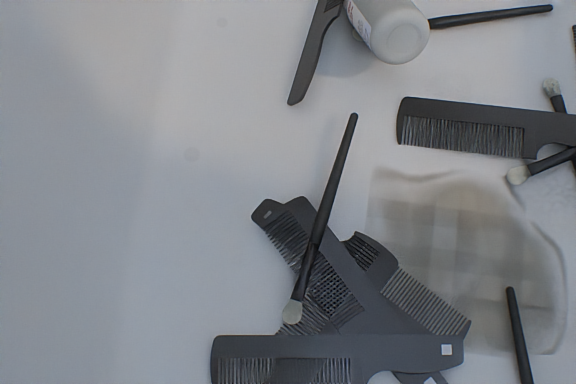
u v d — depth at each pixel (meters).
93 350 0.609
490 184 0.681
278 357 0.628
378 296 0.644
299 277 0.638
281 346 0.630
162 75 0.695
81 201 0.605
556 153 0.676
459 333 0.640
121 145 0.654
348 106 0.703
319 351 0.629
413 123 0.695
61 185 0.577
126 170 0.656
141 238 0.654
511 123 0.689
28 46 0.520
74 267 0.596
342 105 0.703
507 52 0.721
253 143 0.690
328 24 0.698
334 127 0.696
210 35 0.718
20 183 0.523
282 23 0.726
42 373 0.555
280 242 0.654
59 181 0.574
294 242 0.663
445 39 0.724
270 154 0.687
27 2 0.513
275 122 0.697
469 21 0.722
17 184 0.520
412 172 0.684
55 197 0.570
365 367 0.626
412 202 0.676
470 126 0.691
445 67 0.716
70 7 0.573
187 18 0.718
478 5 0.735
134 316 0.635
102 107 0.630
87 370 0.601
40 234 0.553
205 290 0.649
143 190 0.664
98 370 0.609
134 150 0.665
